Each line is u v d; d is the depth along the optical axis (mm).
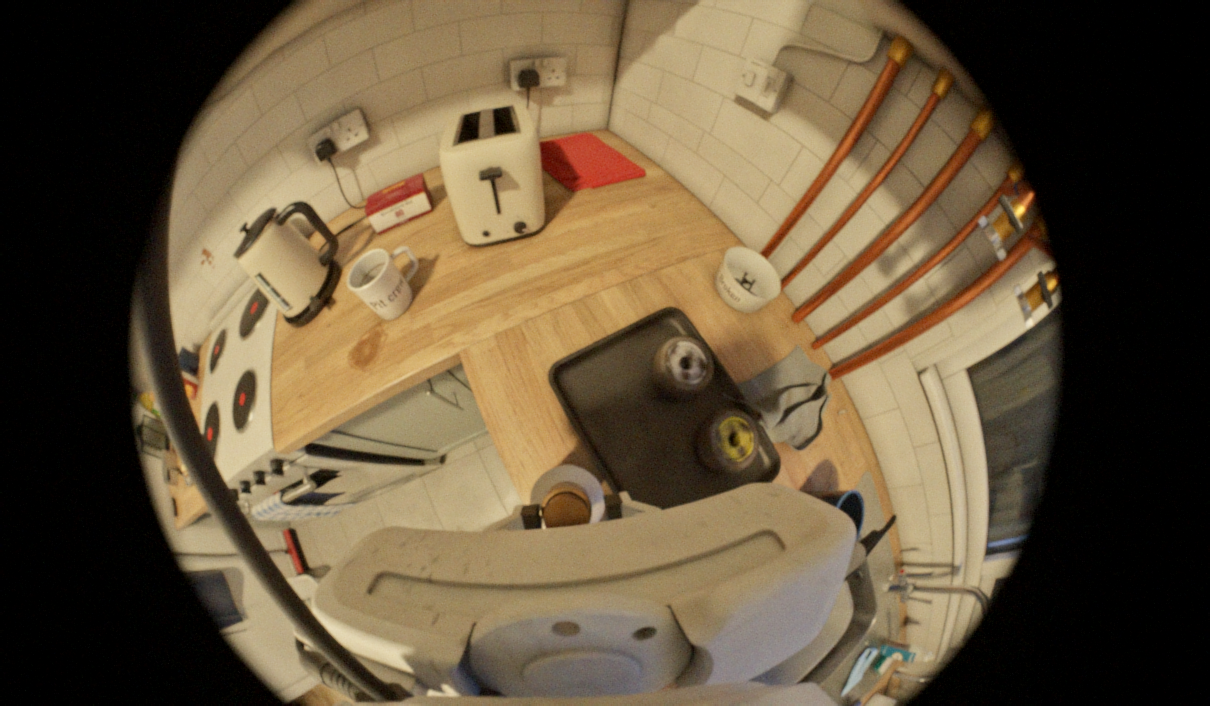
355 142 333
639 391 367
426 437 728
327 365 325
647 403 362
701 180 533
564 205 507
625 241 479
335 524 834
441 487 1039
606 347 382
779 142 318
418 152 488
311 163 300
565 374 366
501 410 339
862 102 142
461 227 395
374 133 364
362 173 430
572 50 409
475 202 349
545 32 336
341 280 392
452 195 332
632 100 544
